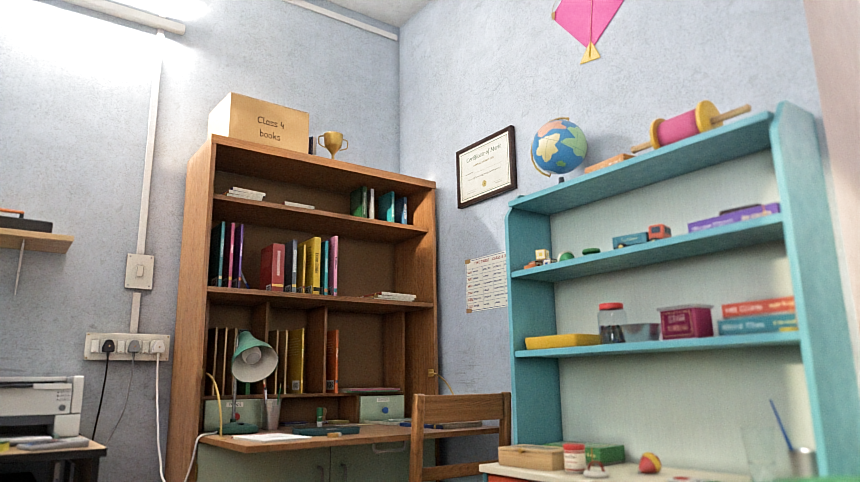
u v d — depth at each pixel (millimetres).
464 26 2704
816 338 1245
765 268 1506
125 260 2210
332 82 2875
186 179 2373
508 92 2409
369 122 2957
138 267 2198
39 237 1869
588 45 2088
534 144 1965
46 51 2185
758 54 1602
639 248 1581
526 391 1908
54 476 1624
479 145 2492
